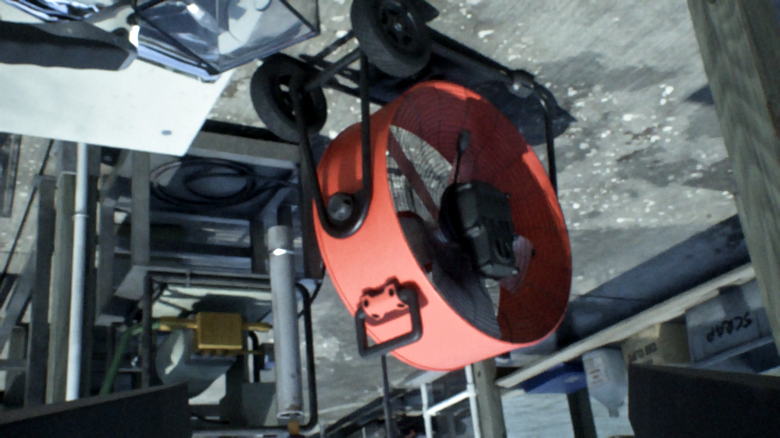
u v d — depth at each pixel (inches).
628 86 99.27
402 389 218.67
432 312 75.19
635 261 151.59
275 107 83.19
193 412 101.43
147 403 5.50
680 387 5.17
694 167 120.15
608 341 158.04
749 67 54.63
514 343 78.63
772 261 51.79
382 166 74.83
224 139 95.71
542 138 108.12
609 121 106.06
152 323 85.20
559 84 97.29
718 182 125.42
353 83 92.80
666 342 149.33
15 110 29.35
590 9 85.66
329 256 78.44
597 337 154.93
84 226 91.47
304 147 80.89
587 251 144.93
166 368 93.55
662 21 88.80
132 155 91.33
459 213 80.91
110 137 31.39
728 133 55.45
